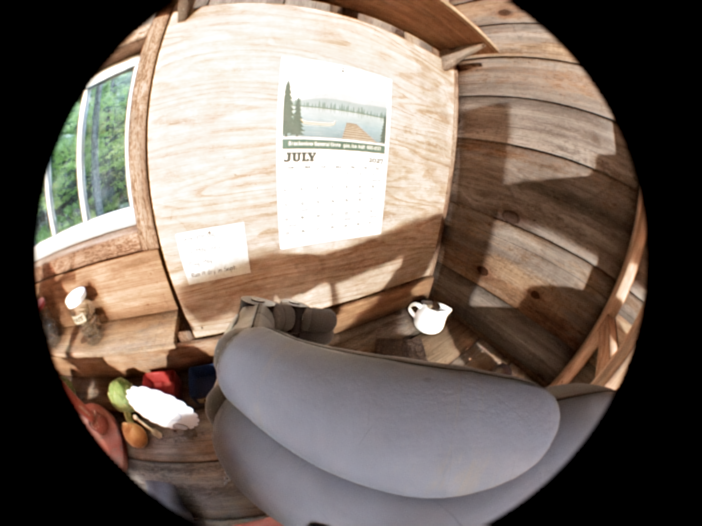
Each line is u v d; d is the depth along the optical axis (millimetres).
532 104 332
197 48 202
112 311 305
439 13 228
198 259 394
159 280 361
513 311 547
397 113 467
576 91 172
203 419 349
